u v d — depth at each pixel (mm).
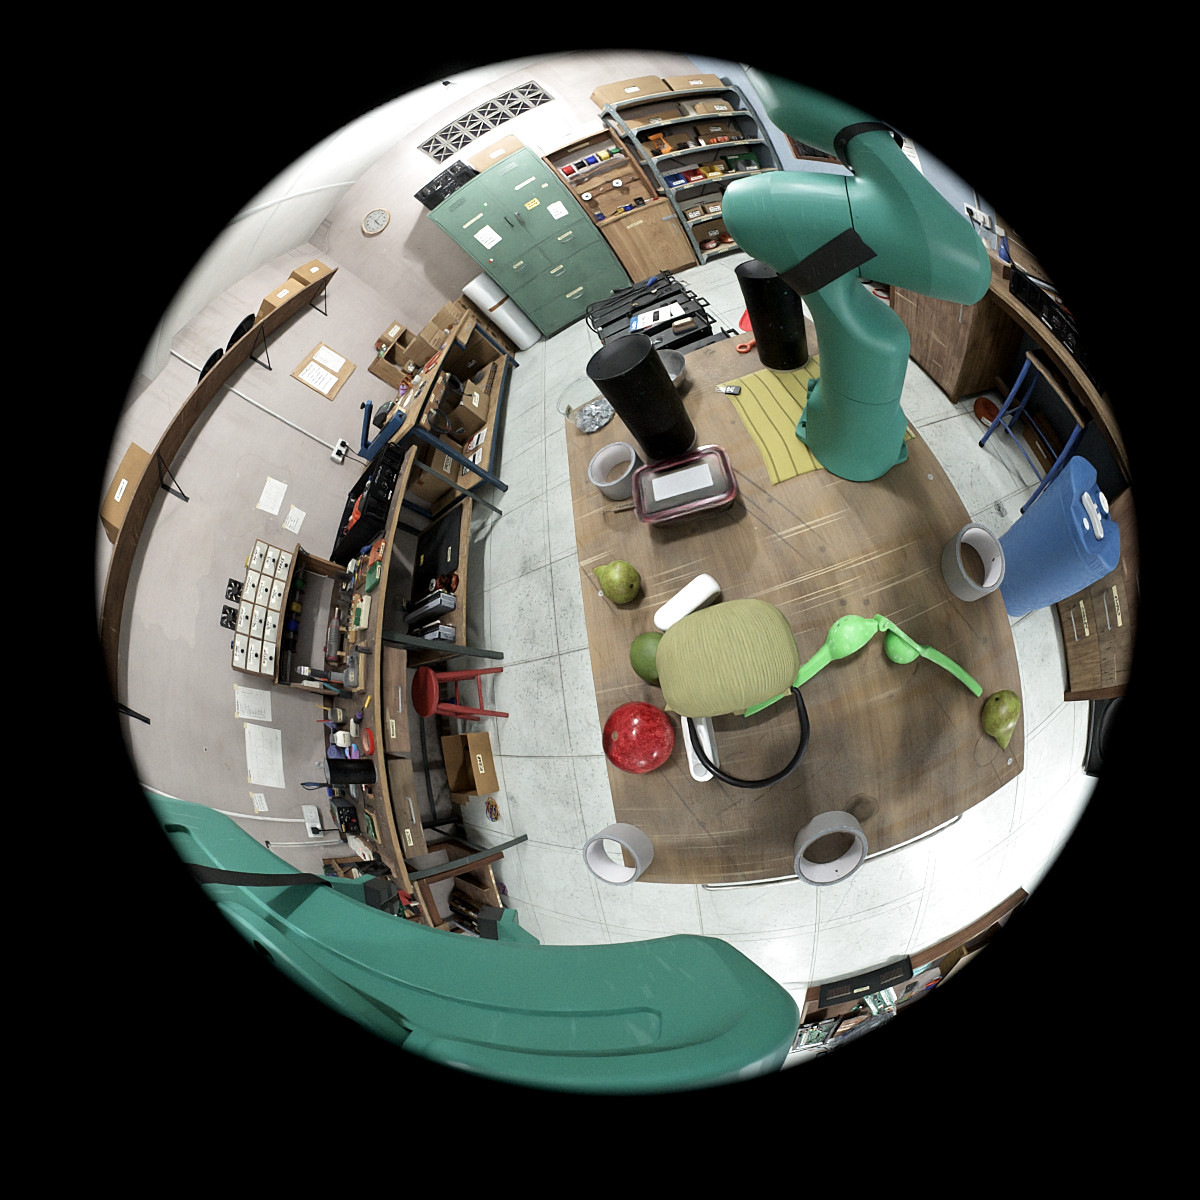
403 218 1197
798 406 435
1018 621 545
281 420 1117
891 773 239
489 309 2357
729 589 416
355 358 1702
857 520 352
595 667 475
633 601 479
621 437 594
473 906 1089
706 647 263
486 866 1178
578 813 1218
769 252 160
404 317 2261
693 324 1099
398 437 1444
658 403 408
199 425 491
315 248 891
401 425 1498
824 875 206
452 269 2000
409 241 1487
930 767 211
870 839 216
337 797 943
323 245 933
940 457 881
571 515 1760
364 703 946
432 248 1680
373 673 948
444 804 1532
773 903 699
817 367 434
